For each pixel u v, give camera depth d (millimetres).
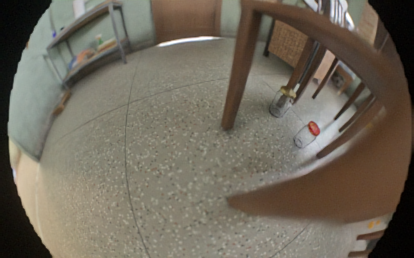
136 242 199
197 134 455
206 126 479
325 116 583
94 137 408
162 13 890
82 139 390
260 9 112
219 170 377
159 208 288
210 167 382
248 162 395
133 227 231
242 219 281
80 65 570
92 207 223
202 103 556
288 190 67
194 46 1136
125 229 218
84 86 743
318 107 633
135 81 684
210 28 1302
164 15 925
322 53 286
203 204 309
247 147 430
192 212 292
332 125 537
